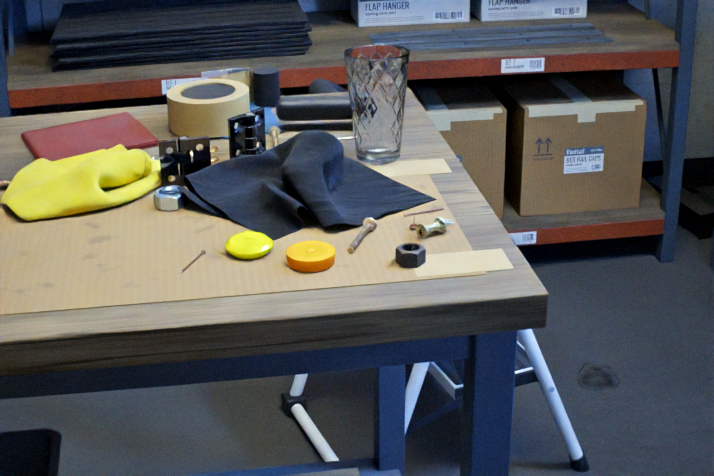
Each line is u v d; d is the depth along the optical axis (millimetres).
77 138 1537
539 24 3040
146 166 1384
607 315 2868
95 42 2693
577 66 2850
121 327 1076
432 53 2783
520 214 3051
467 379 1222
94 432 2426
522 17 3082
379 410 1881
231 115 1536
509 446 1237
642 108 2984
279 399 2544
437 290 1137
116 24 2754
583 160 3016
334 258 1187
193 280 1161
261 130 1474
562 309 2901
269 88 1639
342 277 1163
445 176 1409
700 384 2562
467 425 1238
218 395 2560
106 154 1360
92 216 1311
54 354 1070
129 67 2723
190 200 1349
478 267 1179
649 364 2649
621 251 3203
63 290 1144
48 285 1154
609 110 2970
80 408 2511
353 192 1360
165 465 2319
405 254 1174
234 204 1307
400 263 1182
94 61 2707
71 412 2496
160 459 2338
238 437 2411
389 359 1178
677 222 3086
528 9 3075
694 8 2833
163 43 2715
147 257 1211
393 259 1199
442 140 1525
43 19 3079
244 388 2586
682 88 2921
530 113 2934
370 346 1168
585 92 3053
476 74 2817
